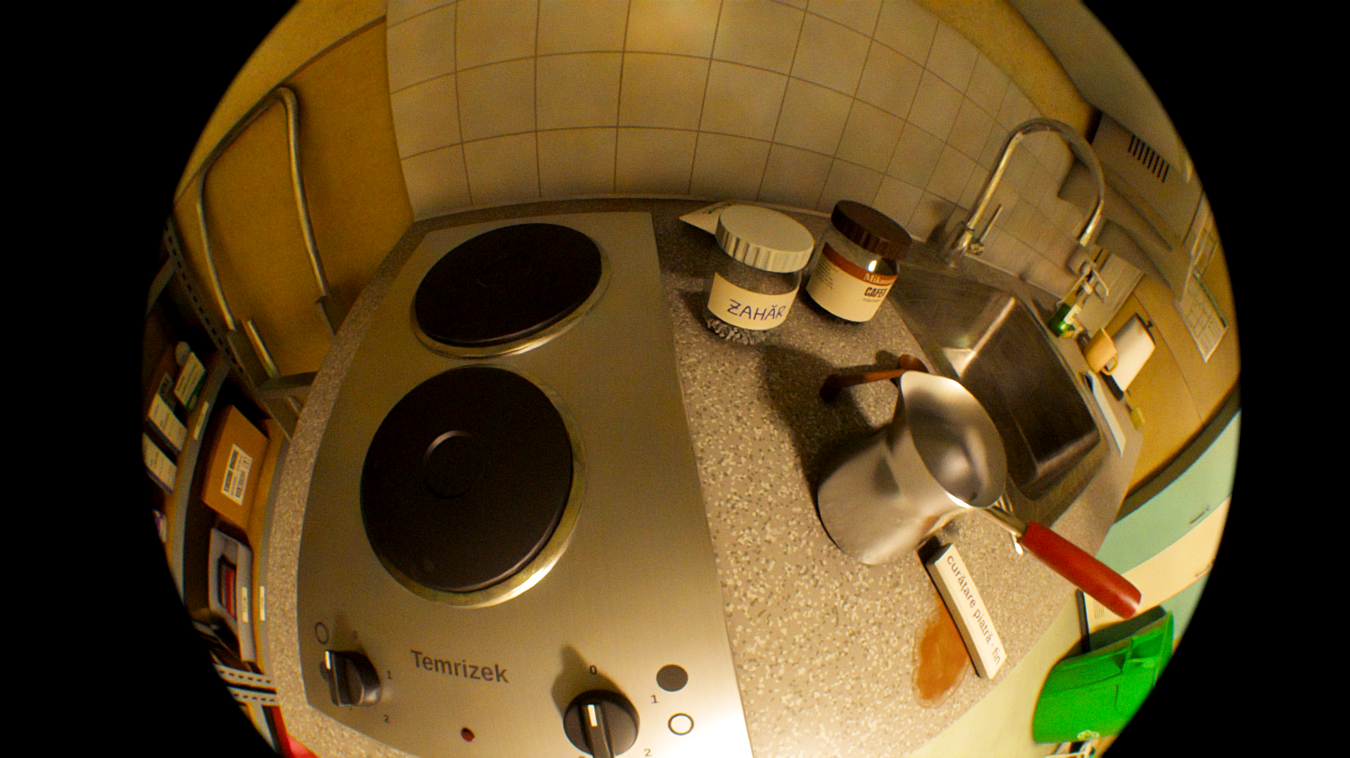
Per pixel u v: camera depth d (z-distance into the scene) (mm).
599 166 374
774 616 159
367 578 119
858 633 153
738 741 109
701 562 168
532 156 340
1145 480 642
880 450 161
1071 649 633
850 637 152
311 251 258
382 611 112
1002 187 413
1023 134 247
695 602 155
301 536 113
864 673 137
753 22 235
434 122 255
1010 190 415
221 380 250
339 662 68
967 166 389
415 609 120
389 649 100
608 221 358
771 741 112
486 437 179
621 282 293
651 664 132
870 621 158
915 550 187
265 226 209
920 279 461
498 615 133
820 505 196
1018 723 470
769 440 226
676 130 351
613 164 376
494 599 134
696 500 189
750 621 156
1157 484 483
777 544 184
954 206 462
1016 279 605
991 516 128
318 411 174
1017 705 544
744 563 176
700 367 255
